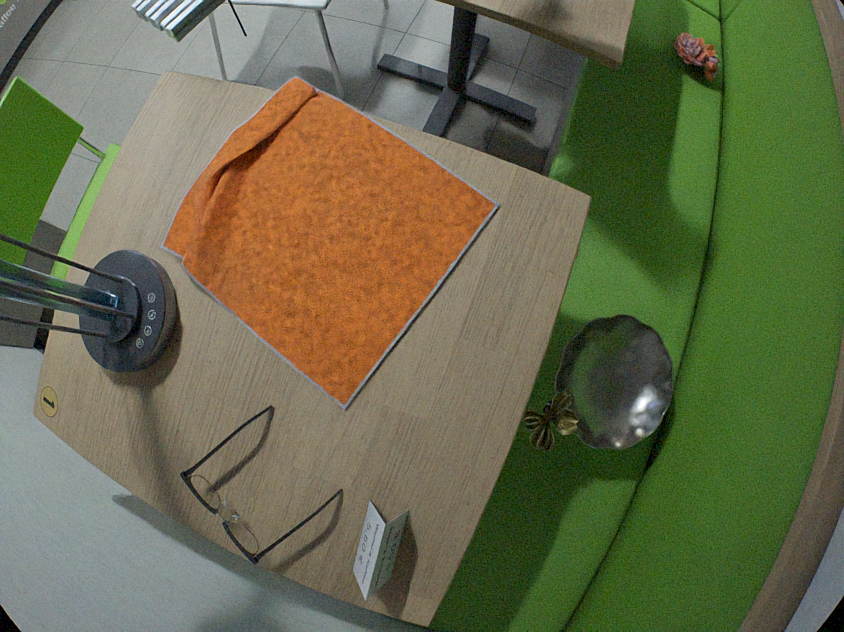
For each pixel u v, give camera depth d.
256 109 0.592
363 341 0.545
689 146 0.890
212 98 0.596
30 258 1.066
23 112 0.598
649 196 0.871
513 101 1.355
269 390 0.541
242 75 1.409
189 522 0.514
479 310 0.555
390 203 0.568
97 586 0.443
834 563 0.284
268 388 0.541
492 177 0.578
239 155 0.563
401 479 0.527
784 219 0.594
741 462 0.526
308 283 0.554
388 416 0.538
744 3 0.812
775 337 0.550
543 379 0.821
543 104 1.393
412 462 0.530
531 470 0.798
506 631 0.748
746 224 0.726
